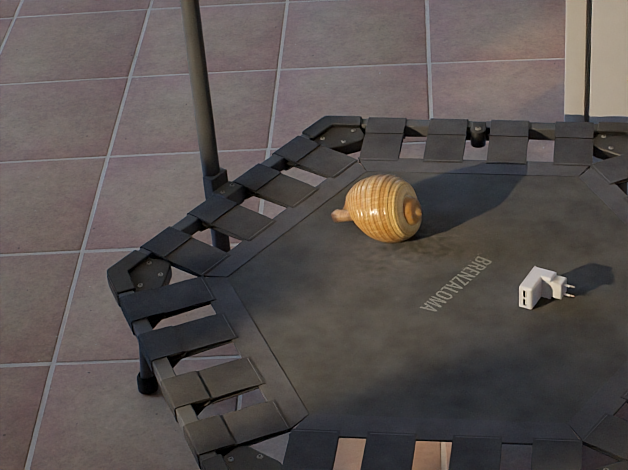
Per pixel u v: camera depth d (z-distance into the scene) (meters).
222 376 2.461
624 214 2.804
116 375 2.873
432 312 2.590
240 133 3.531
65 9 4.044
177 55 3.827
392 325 2.564
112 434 2.746
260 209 3.292
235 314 2.590
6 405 2.809
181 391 2.428
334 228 2.781
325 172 2.918
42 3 4.077
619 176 2.895
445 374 2.466
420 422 2.378
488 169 2.923
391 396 2.427
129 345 2.941
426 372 2.471
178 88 3.699
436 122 3.043
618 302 2.605
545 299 2.614
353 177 2.908
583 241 2.742
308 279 2.664
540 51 3.811
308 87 3.689
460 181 2.894
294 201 2.845
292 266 2.694
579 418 2.381
